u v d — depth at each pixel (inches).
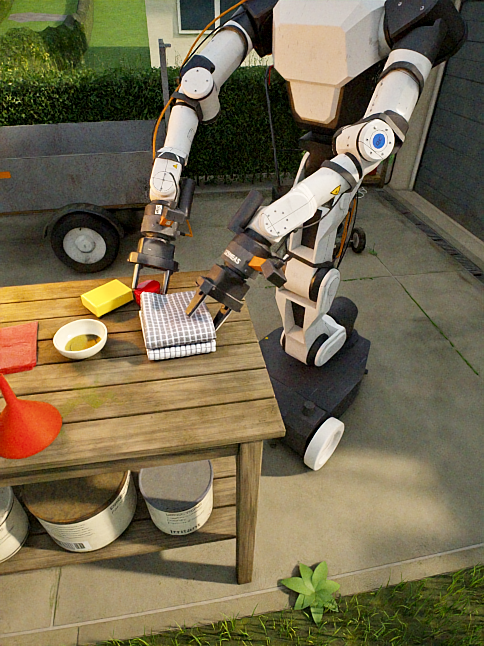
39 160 85.21
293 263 51.32
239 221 32.16
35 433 26.10
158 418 28.59
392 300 92.42
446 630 42.69
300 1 33.74
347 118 37.99
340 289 95.67
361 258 107.57
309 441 56.48
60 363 33.03
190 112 38.57
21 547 40.93
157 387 30.90
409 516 53.04
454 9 29.80
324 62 34.49
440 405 68.14
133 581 46.52
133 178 91.19
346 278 99.57
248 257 31.97
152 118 121.83
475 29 108.38
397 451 60.98
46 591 45.39
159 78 119.47
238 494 33.50
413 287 96.86
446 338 81.88
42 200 90.55
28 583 45.97
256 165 142.73
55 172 87.33
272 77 127.61
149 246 38.05
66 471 27.77
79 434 27.40
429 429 64.22
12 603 44.27
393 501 54.70
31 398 29.80
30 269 101.13
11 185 87.30
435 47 30.12
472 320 86.94
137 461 28.43
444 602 44.87
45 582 46.13
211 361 33.22
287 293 55.64
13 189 87.90
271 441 62.22
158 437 27.34
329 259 51.81
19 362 32.45
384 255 109.08
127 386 30.92
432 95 128.88
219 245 112.14
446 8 29.04
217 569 47.76
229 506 45.43
